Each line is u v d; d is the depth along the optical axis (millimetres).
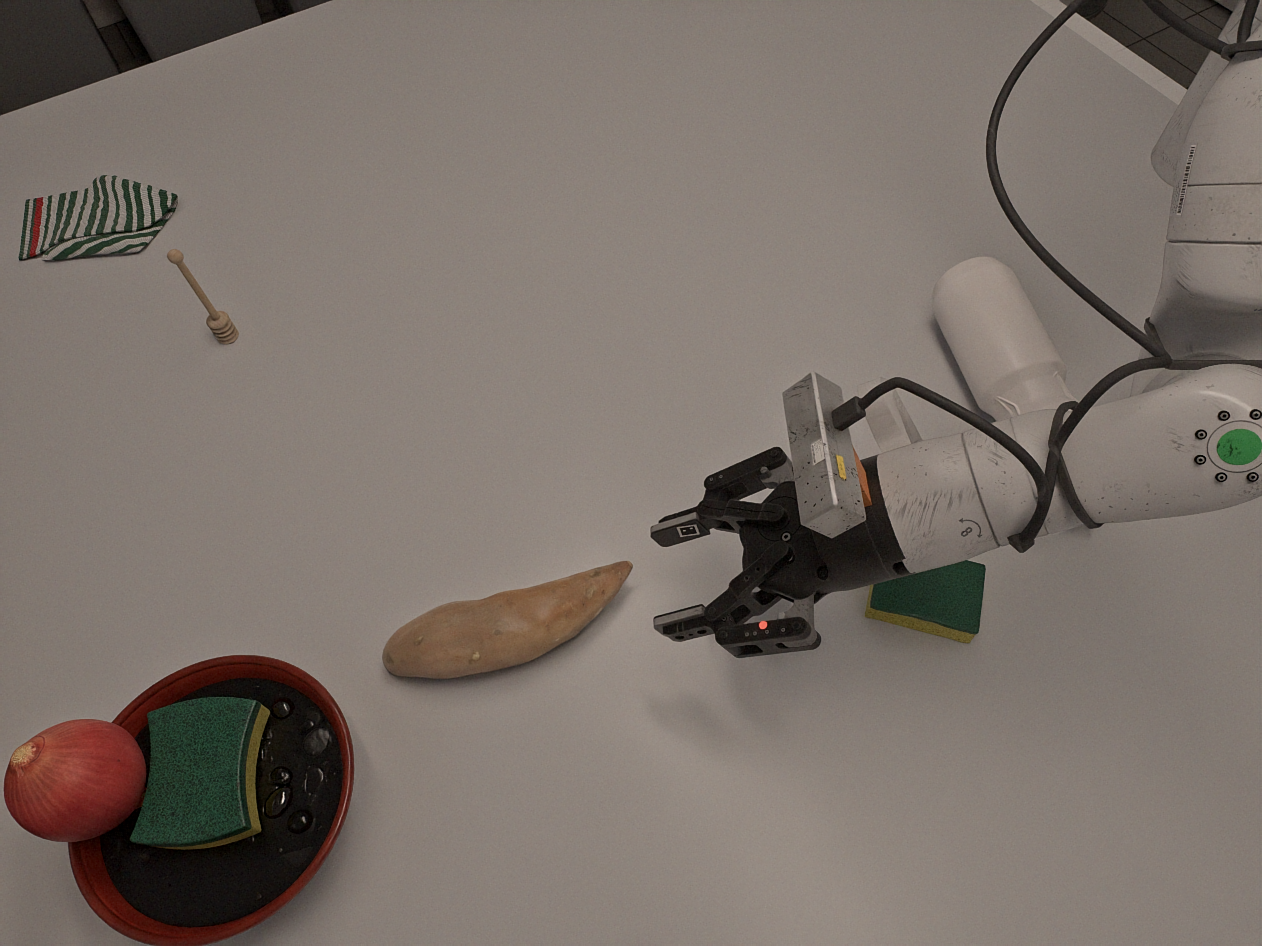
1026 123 964
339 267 882
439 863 606
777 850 605
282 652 684
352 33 1072
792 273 864
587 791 628
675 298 852
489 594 704
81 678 677
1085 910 583
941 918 582
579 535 728
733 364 811
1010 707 650
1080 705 649
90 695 671
